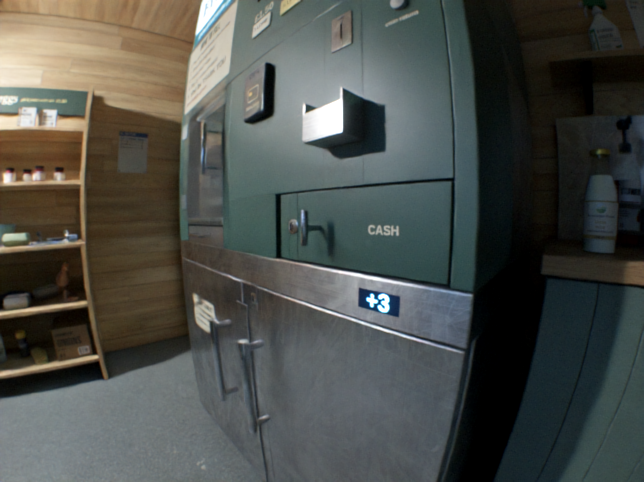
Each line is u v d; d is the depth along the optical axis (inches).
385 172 13.89
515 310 25.44
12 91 36.78
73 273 55.99
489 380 18.56
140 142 66.01
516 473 16.60
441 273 12.23
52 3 34.99
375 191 14.43
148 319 71.83
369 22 13.46
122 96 59.90
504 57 17.05
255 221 23.12
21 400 33.64
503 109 15.14
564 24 25.26
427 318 12.85
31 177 43.50
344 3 14.52
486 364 16.18
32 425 29.06
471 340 11.89
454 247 11.72
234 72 24.93
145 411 42.73
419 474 13.36
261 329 23.95
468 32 9.95
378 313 14.89
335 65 15.57
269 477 27.47
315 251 18.07
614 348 12.55
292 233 19.52
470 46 10.04
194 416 44.02
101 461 28.20
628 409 11.33
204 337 35.71
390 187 13.77
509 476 16.98
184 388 52.45
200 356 38.35
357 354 16.18
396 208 13.63
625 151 20.02
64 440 29.25
